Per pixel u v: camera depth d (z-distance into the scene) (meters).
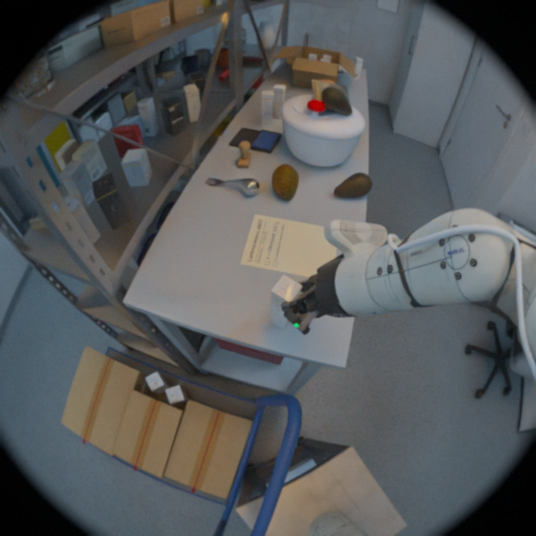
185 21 0.535
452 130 2.058
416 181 2.169
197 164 1.150
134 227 0.632
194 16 0.587
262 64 1.176
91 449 1.111
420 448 1.165
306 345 0.568
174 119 0.771
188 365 1.248
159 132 0.835
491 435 1.131
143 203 0.670
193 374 1.356
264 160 0.842
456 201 1.980
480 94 1.439
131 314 0.681
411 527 0.899
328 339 0.575
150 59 0.867
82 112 1.787
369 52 2.292
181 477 0.831
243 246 0.682
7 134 0.205
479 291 0.157
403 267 0.232
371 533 0.427
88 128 1.912
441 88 1.900
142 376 1.069
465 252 0.158
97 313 0.938
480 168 1.571
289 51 1.079
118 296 0.606
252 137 0.901
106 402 0.954
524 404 1.131
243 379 1.183
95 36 0.437
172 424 0.926
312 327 0.587
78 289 1.593
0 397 1.134
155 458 0.849
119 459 0.967
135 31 0.418
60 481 0.951
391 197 2.042
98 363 1.034
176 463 0.859
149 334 0.806
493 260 0.144
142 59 0.409
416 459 1.134
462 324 1.529
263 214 0.732
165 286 0.625
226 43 1.318
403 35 1.936
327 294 0.339
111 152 0.792
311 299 0.394
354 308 0.310
